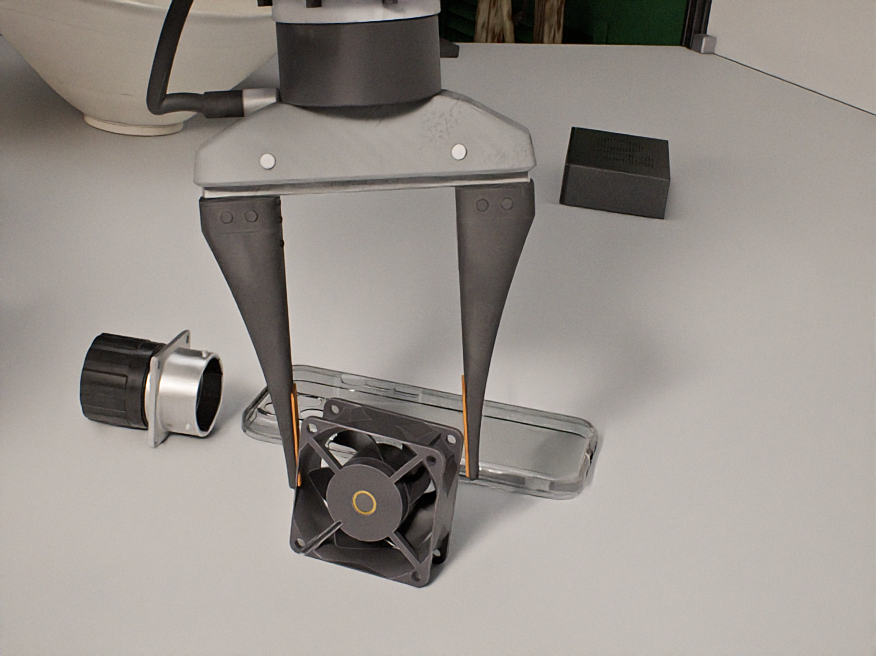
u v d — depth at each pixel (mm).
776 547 762
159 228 1073
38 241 1021
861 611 716
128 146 1239
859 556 764
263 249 664
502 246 665
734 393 932
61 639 619
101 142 1240
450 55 1679
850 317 1080
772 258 1179
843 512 806
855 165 1470
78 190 1125
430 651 643
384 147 652
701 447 857
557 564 721
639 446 848
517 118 1475
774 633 689
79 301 937
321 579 684
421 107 649
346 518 688
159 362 766
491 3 2728
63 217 1069
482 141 652
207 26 1151
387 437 672
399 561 693
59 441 771
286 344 677
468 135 652
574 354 957
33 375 836
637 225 1214
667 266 1132
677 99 1632
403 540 685
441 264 1076
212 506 731
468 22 3184
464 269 669
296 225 1114
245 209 659
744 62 1841
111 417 779
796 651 678
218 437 796
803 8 1757
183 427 774
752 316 1057
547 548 733
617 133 1335
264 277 667
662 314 1040
